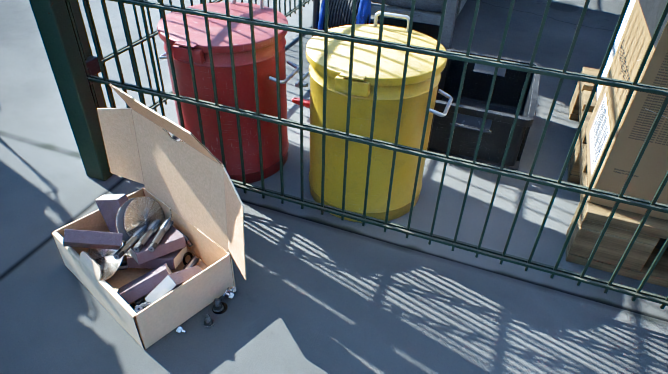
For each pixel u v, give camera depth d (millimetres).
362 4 1570
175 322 938
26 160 1372
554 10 2551
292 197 1157
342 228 1186
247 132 1224
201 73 1122
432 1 2025
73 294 1006
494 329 966
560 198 1301
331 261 1099
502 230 1195
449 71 1684
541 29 756
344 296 1021
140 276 994
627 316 1000
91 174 1307
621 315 1001
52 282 1029
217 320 965
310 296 1018
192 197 987
